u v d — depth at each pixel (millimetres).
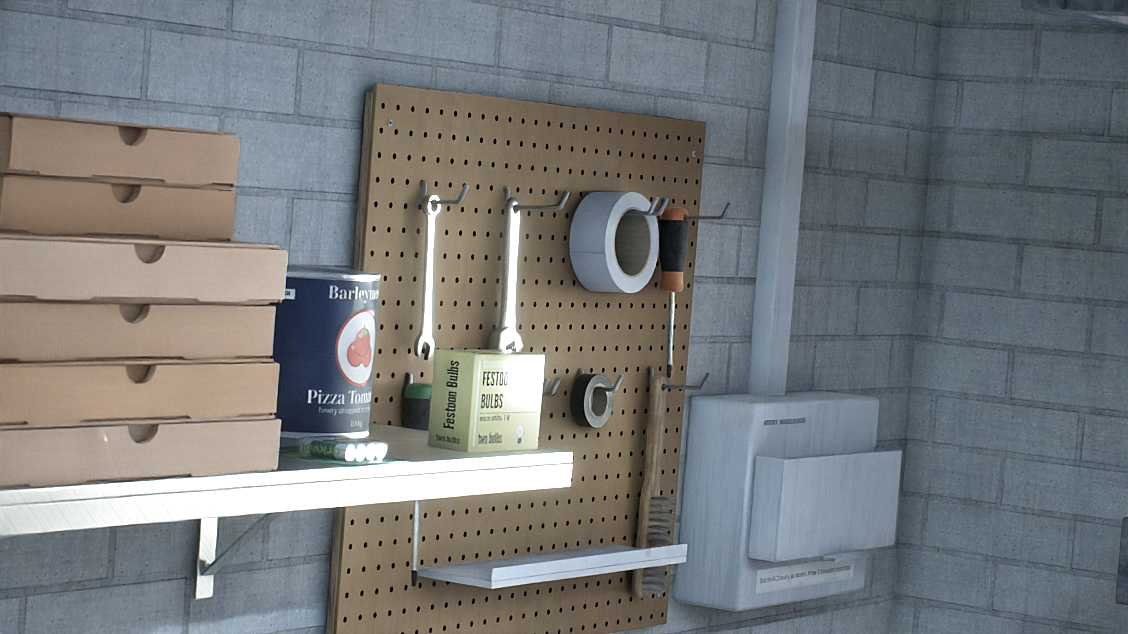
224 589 2744
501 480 2522
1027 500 3876
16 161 2013
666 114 3354
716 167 3464
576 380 3176
